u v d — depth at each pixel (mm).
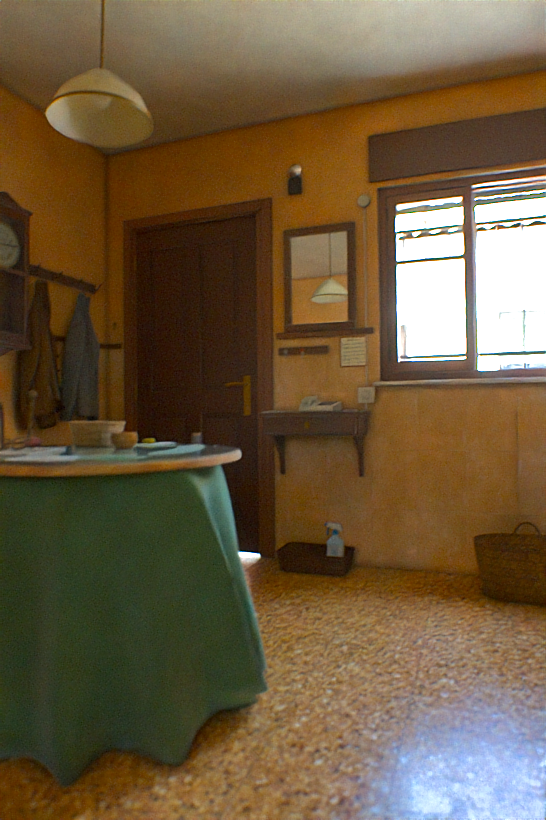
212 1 2218
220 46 2510
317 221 3094
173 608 1367
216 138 3316
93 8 2239
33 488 1384
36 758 1310
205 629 1431
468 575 2795
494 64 2643
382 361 2998
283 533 3168
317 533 3097
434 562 2874
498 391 2763
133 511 1386
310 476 3111
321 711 1538
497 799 1159
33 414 2811
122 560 1377
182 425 3404
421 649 1934
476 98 2791
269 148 3195
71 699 1269
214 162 3320
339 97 2948
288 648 1961
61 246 3192
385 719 1491
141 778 1249
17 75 2687
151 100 2954
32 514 1377
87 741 1288
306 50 2546
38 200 3016
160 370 3459
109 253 3590
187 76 2741
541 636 2016
